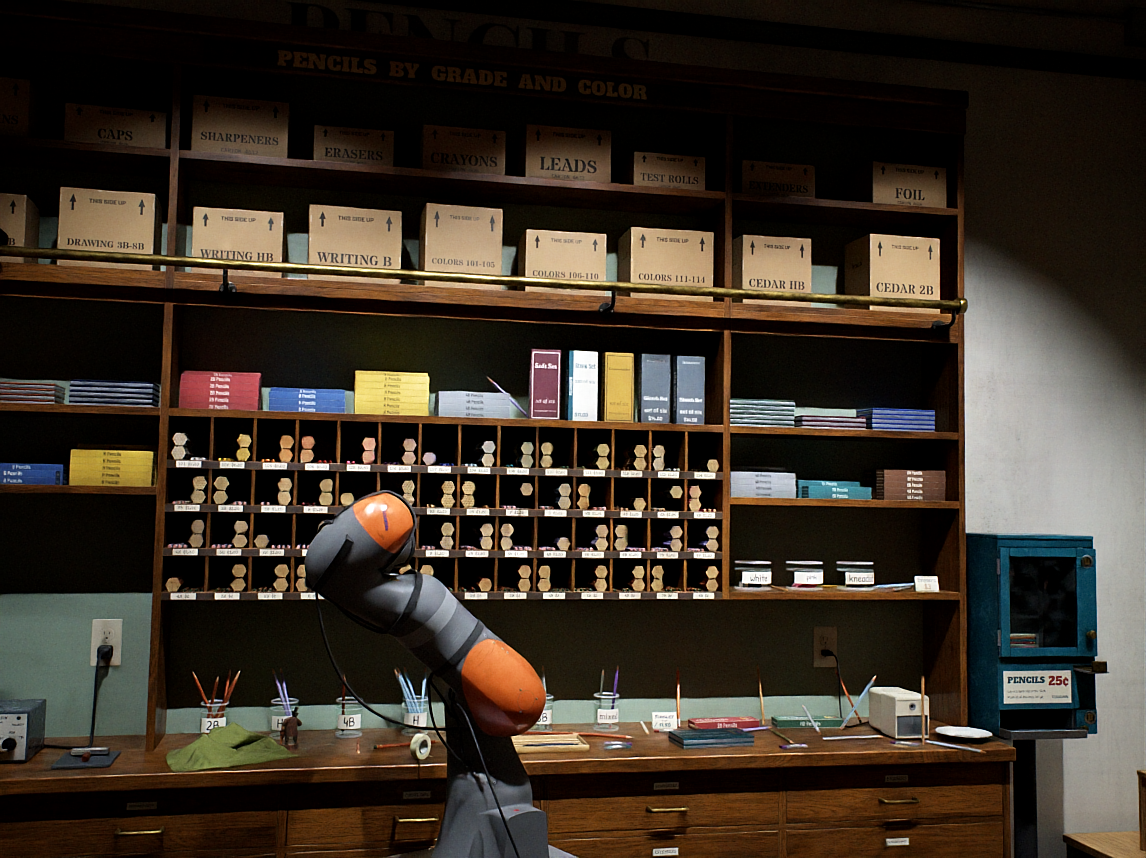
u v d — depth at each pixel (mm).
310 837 2588
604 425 2989
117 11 2773
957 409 3207
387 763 2620
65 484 2844
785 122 3368
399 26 3182
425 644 2186
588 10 3270
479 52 2952
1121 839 3375
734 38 3373
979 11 3559
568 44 3278
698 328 3059
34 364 2903
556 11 3255
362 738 2887
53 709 2862
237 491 2984
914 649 3348
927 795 2901
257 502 2930
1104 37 3645
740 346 3296
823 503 3101
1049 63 3575
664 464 3020
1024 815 3166
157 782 2499
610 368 3070
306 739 2866
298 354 3038
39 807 2478
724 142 3119
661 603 3200
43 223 2928
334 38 2877
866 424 3241
